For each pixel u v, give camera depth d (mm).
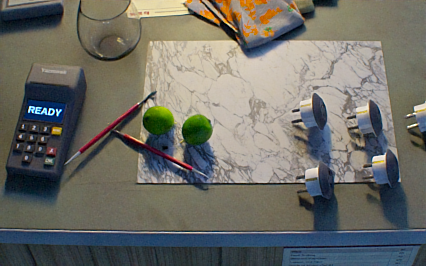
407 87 1190
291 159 1116
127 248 1196
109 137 1146
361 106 1168
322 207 1071
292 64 1218
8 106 1183
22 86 1205
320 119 1115
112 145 1138
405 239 1065
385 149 1123
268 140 1136
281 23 1246
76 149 1135
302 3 1273
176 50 1239
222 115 1163
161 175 1105
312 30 1260
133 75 1213
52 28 1275
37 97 1138
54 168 1088
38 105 1131
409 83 1194
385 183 1091
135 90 1195
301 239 1063
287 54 1230
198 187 1094
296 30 1261
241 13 1242
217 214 1069
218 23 1268
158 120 1111
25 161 1091
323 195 1047
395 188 1086
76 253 1218
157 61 1226
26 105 1133
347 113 1161
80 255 1223
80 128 1156
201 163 1115
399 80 1198
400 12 1282
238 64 1219
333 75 1204
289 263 1226
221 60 1225
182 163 1103
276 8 1259
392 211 1065
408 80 1198
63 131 1113
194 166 1113
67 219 1067
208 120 1112
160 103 1178
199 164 1114
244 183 1096
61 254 1222
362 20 1272
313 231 1052
